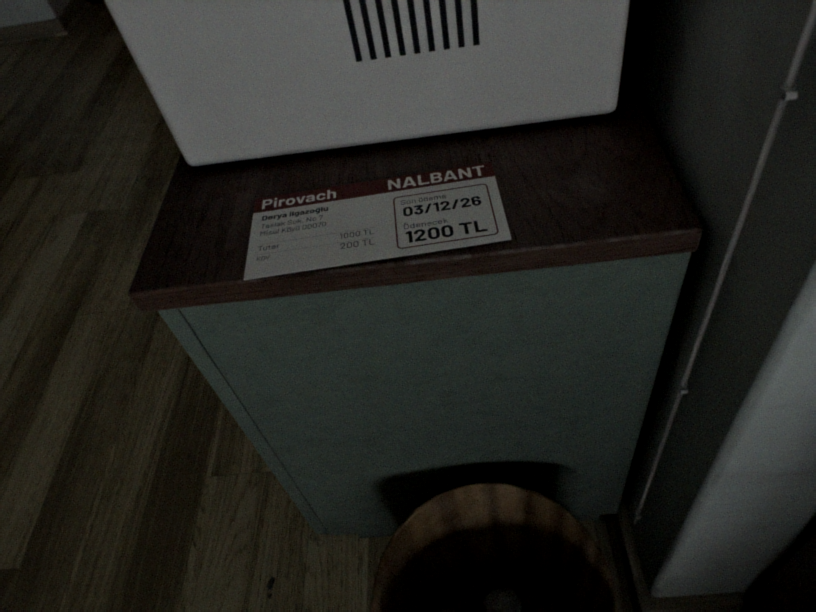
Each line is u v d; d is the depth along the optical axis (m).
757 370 0.425
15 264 1.524
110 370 1.259
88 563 0.996
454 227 0.490
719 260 0.468
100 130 1.902
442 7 0.475
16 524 1.058
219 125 0.548
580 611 0.765
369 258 0.479
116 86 2.080
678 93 0.514
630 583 0.840
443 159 0.554
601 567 0.646
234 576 0.952
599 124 0.558
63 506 1.069
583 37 0.497
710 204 0.473
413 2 0.472
